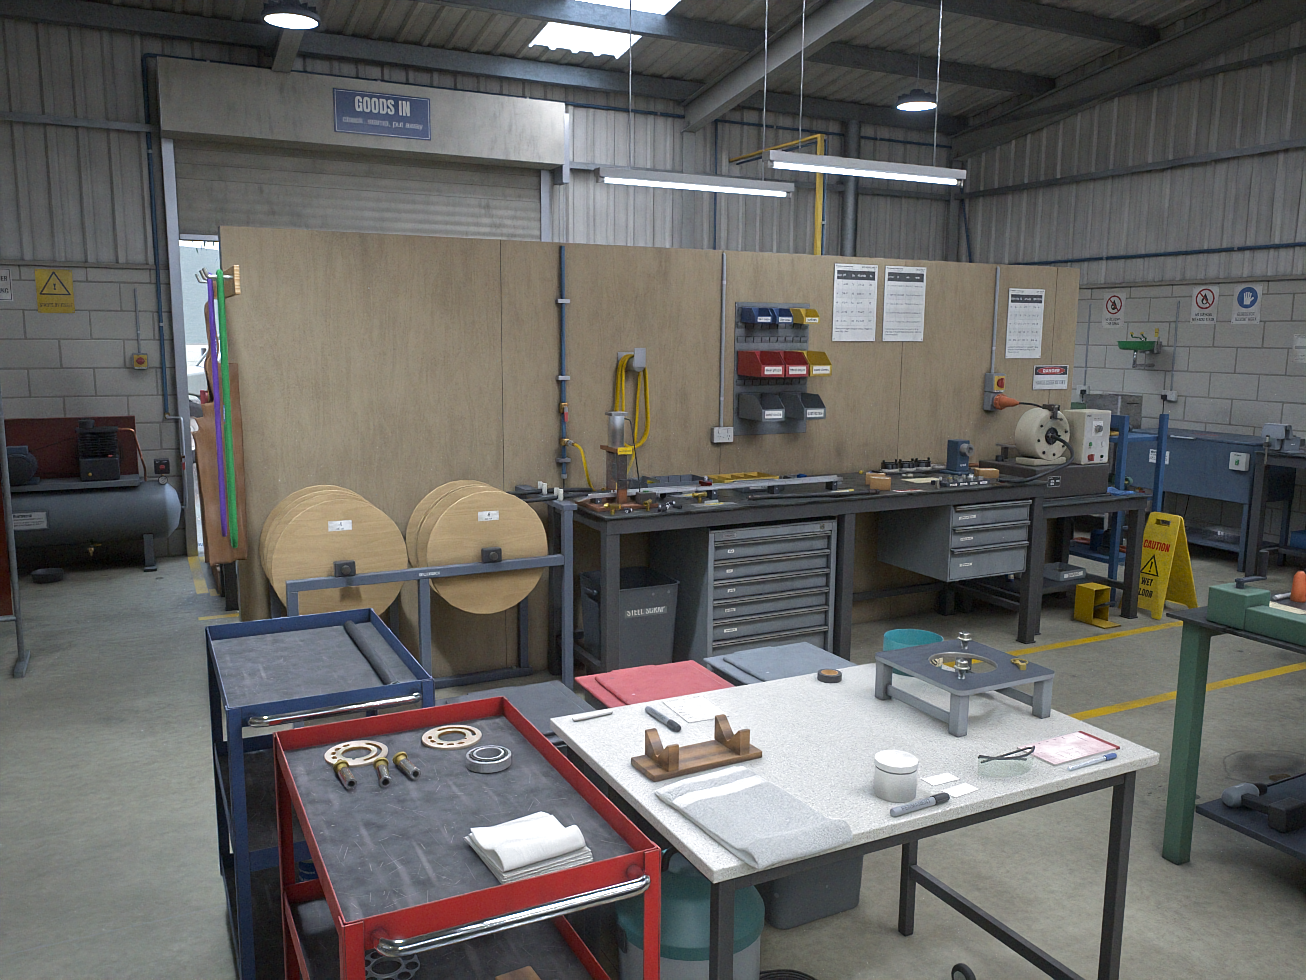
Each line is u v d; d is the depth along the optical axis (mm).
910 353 5913
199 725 4386
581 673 5093
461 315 4703
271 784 2741
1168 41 8177
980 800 1956
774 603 4914
